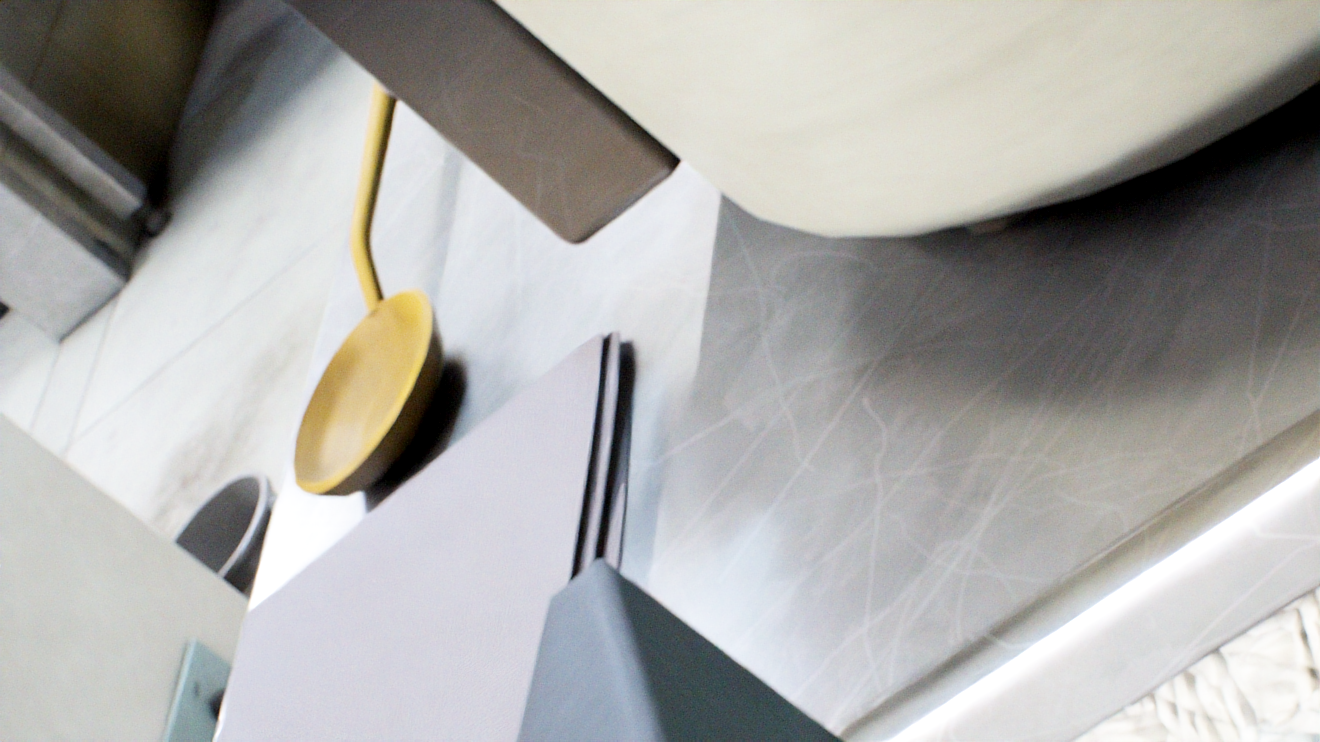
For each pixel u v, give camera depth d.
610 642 0.069
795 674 0.718
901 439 0.745
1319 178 0.686
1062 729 0.525
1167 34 0.653
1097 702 0.522
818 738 0.075
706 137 0.738
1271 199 0.694
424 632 0.840
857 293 0.802
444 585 0.849
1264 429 0.646
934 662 0.620
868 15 0.667
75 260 4.254
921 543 0.713
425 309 0.947
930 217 0.716
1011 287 0.750
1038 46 0.661
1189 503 0.514
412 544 0.878
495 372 0.928
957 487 0.716
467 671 0.810
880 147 0.701
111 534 2.852
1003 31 0.660
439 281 0.997
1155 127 0.671
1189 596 0.509
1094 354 0.708
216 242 4.122
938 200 0.708
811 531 0.750
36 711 2.685
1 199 4.203
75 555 2.807
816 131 0.706
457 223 1.015
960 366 0.746
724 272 0.861
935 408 0.743
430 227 1.029
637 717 0.065
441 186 1.043
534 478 0.847
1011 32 0.660
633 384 0.861
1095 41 0.657
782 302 0.828
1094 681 0.520
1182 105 0.665
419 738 0.807
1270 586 0.506
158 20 4.616
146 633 2.826
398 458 0.929
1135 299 0.709
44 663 2.718
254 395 3.714
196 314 4.016
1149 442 0.673
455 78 0.819
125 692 2.771
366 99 4.035
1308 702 0.500
